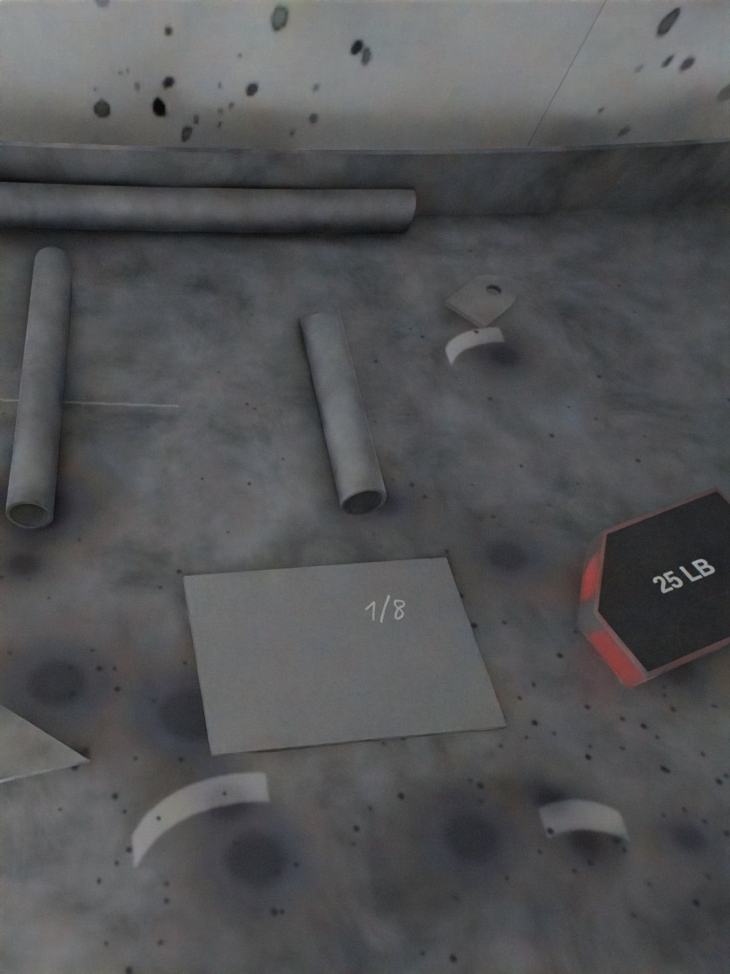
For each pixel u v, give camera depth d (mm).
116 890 290
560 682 346
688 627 348
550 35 483
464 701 335
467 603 363
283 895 293
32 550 361
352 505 385
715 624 349
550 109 523
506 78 502
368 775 319
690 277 489
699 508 382
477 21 472
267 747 318
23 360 399
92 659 336
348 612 353
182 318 445
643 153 485
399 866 302
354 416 384
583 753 330
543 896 300
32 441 362
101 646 339
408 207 475
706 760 333
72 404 407
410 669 341
